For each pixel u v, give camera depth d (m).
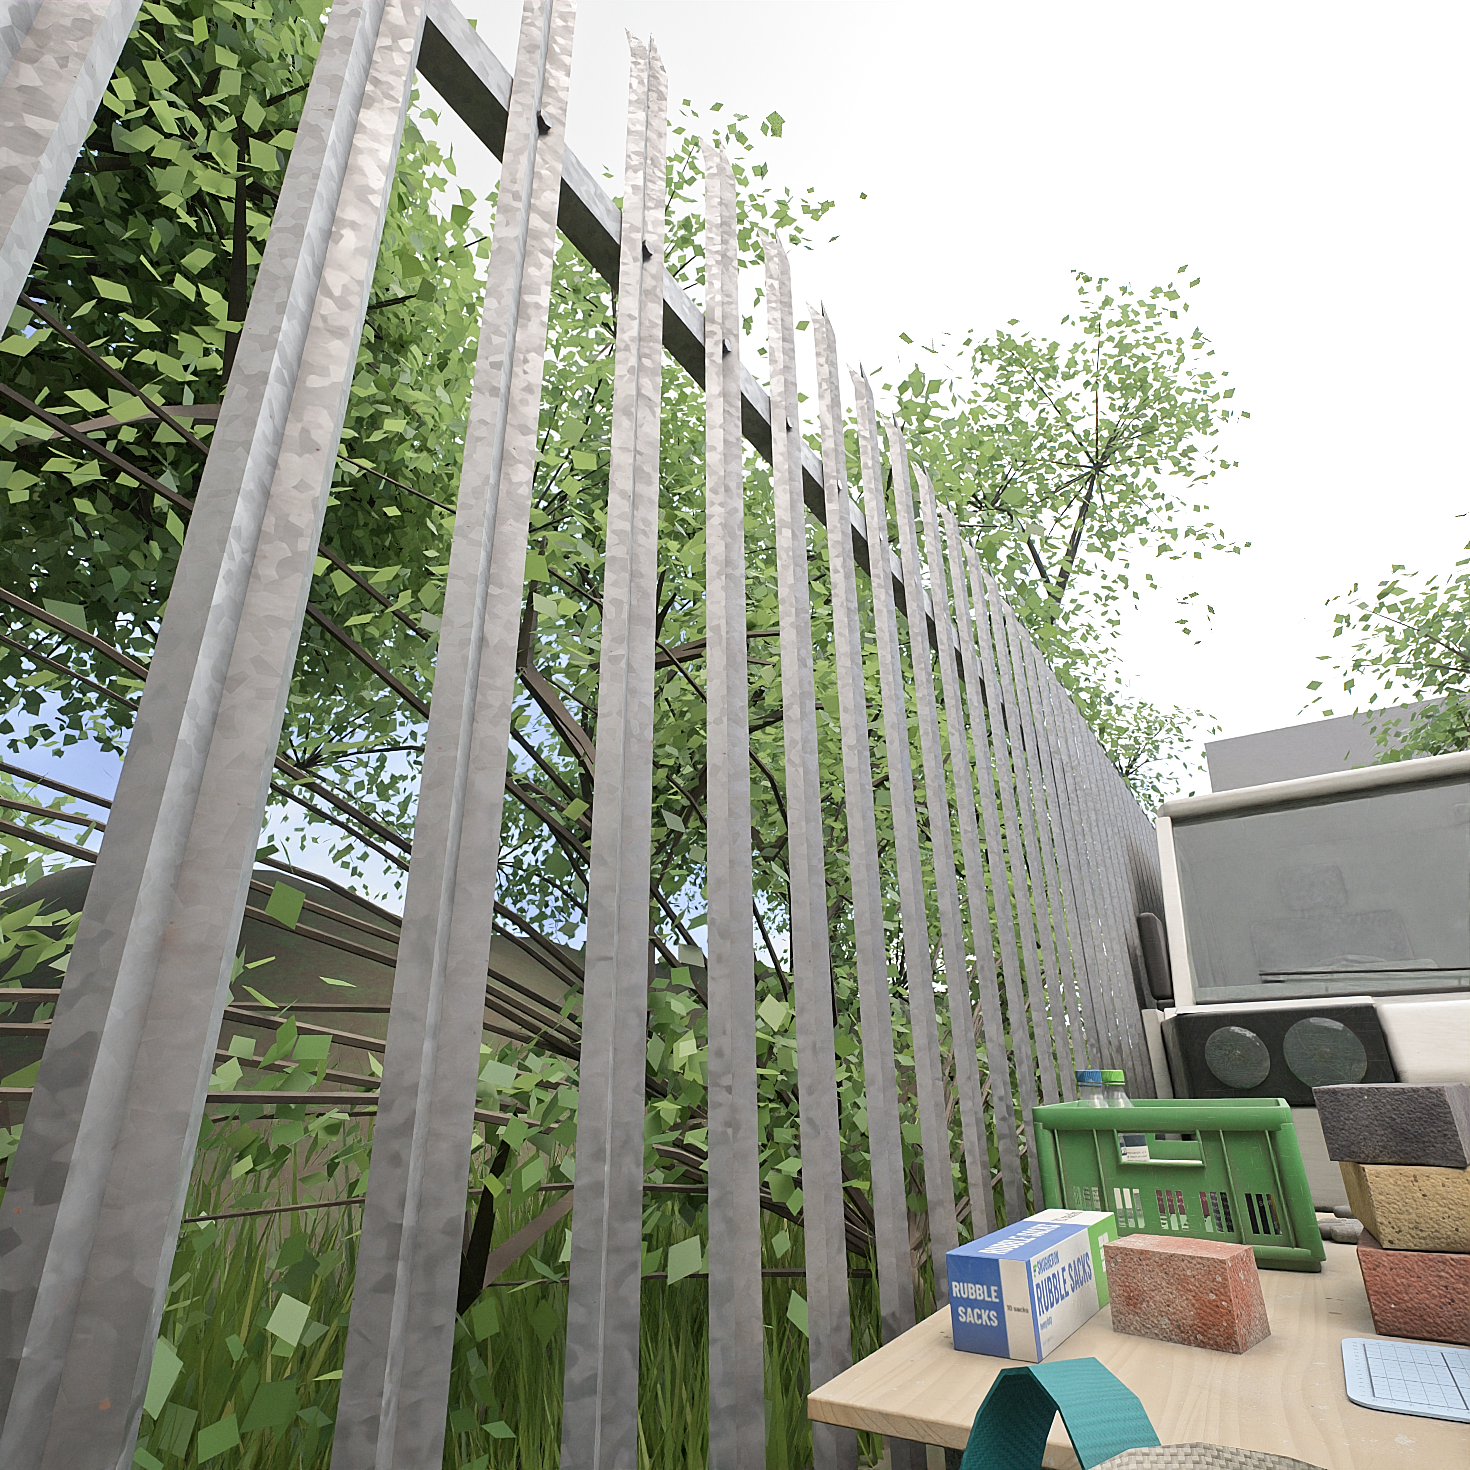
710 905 0.748
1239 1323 0.677
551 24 0.846
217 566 0.420
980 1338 0.682
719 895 0.753
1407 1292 0.703
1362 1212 0.803
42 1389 0.306
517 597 0.604
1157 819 3.236
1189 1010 1.762
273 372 0.472
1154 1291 0.718
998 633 2.048
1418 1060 1.495
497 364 0.643
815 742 0.986
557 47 0.837
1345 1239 1.079
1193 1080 1.704
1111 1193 1.047
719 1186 0.665
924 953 1.150
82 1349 0.319
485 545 0.591
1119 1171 1.050
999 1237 0.781
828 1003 0.875
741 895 0.783
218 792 0.404
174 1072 0.360
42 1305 0.306
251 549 0.448
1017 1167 1.287
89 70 0.422
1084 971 2.034
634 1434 0.528
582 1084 0.571
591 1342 0.517
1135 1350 0.681
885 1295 0.861
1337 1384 0.598
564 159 0.819
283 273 0.496
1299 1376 0.616
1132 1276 0.734
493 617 0.590
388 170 0.587
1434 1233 0.708
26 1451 0.298
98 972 0.345
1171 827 3.175
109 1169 0.340
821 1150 0.795
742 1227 0.680
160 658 0.398
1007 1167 1.258
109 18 0.436
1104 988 2.240
